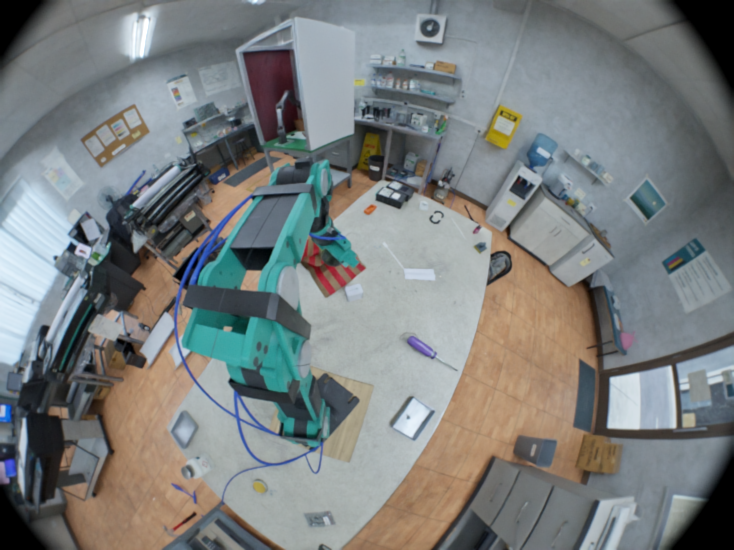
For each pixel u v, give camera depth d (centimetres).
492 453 70.1
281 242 13.1
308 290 57.6
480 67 82.9
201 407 33.4
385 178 223.1
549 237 136.7
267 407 37.5
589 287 146.1
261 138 141.7
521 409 85.4
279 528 15.4
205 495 40.9
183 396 84.5
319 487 25.6
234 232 13.9
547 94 61.2
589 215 103.4
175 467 46.5
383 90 159.7
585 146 65.6
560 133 79.1
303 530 16.2
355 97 184.2
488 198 200.7
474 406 94.1
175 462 49.3
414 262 64.5
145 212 75.9
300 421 22.8
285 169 20.5
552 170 112.0
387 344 49.1
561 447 52.6
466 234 74.1
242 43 125.9
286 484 25.1
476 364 111.8
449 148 183.3
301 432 21.5
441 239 71.3
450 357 46.4
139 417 58.6
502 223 183.1
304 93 84.2
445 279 60.9
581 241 110.1
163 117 121.7
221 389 38.0
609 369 66.4
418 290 58.5
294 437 20.0
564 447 51.2
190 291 9.4
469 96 116.2
